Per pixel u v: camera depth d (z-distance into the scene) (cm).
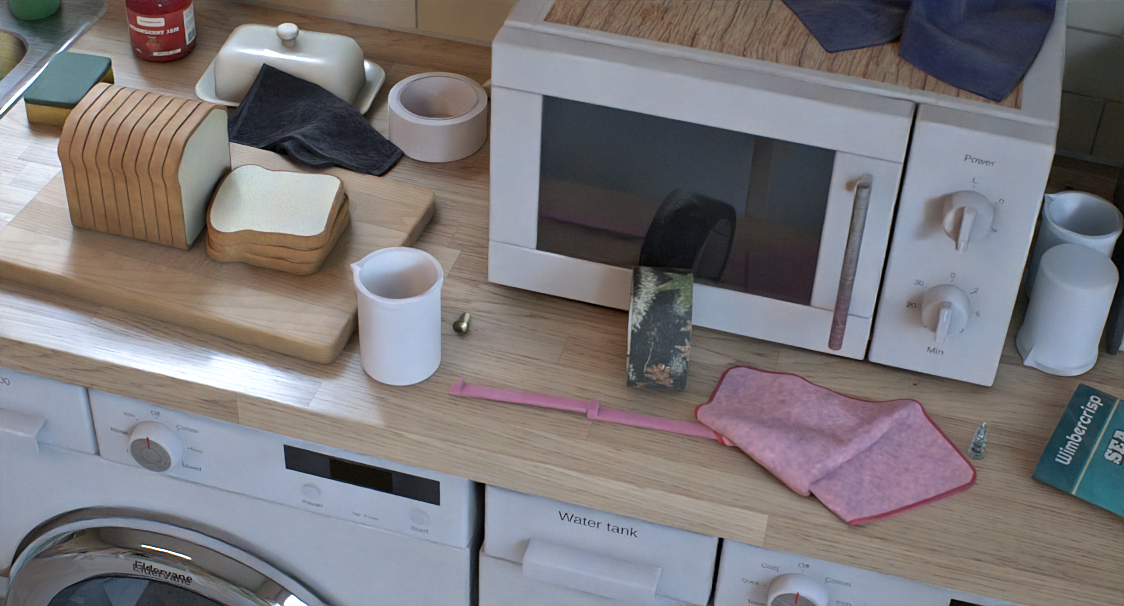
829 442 139.0
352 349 149.1
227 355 147.8
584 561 150.1
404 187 164.2
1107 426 142.4
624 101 138.6
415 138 169.9
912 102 134.2
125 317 151.2
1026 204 134.0
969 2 144.2
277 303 150.1
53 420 160.8
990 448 142.6
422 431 141.6
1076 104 173.6
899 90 135.1
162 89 180.0
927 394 147.6
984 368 145.2
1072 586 131.4
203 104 153.9
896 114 132.7
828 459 137.2
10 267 153.3
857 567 136.5
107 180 152.1
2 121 174.4
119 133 150.6
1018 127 132.1
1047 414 146.1
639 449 141.0
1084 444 140.5
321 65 173.7
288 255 152.5
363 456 151.6
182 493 162.7
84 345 148.1
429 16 189.2
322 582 165.2
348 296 151.3
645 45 138.8
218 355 147.8
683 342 140.0
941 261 139.6
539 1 143.6
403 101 174.2
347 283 152.6
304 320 148.5
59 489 168.0
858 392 147.4
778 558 145.0
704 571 148.6
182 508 164.2
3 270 153.8
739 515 136.5
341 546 160.9
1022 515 136.7
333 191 156.7
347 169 166.2
